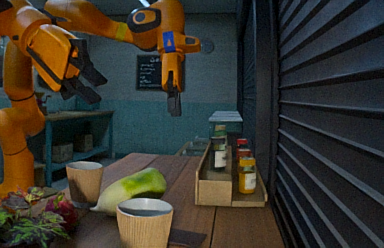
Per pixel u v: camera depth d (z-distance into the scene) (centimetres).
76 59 55.5
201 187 85.8
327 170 69.1
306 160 90.8
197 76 574.9
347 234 49.9
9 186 98.7
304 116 97.7
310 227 73.4
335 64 68.1
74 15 101.1
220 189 84.8
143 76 591.5
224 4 526.3
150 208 57.8
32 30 59.9
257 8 162.9
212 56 573.9
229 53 568.6
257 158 154.0
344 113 60.1
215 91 565.5
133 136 584.0
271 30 155.7
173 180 112.5
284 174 125.8
